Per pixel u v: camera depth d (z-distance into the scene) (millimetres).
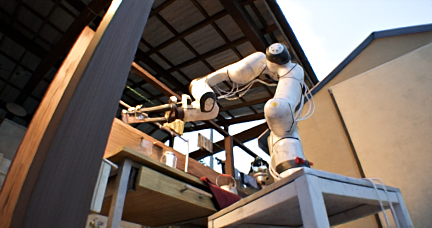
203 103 1085
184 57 3617
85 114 518
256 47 2644
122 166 668
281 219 821
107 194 733
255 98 4267
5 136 2510
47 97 1072
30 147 927
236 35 3064
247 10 2689
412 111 1482
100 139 528
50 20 3303
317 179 487
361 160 1547
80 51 1336
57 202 398
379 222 1303
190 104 1102
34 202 364
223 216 722
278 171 791
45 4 3023
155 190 697
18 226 342
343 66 2008
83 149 484
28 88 2980
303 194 467
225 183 2155
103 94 582
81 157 473
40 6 3065
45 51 3721
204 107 1095
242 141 4332
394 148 1450
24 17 3281
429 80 1494
